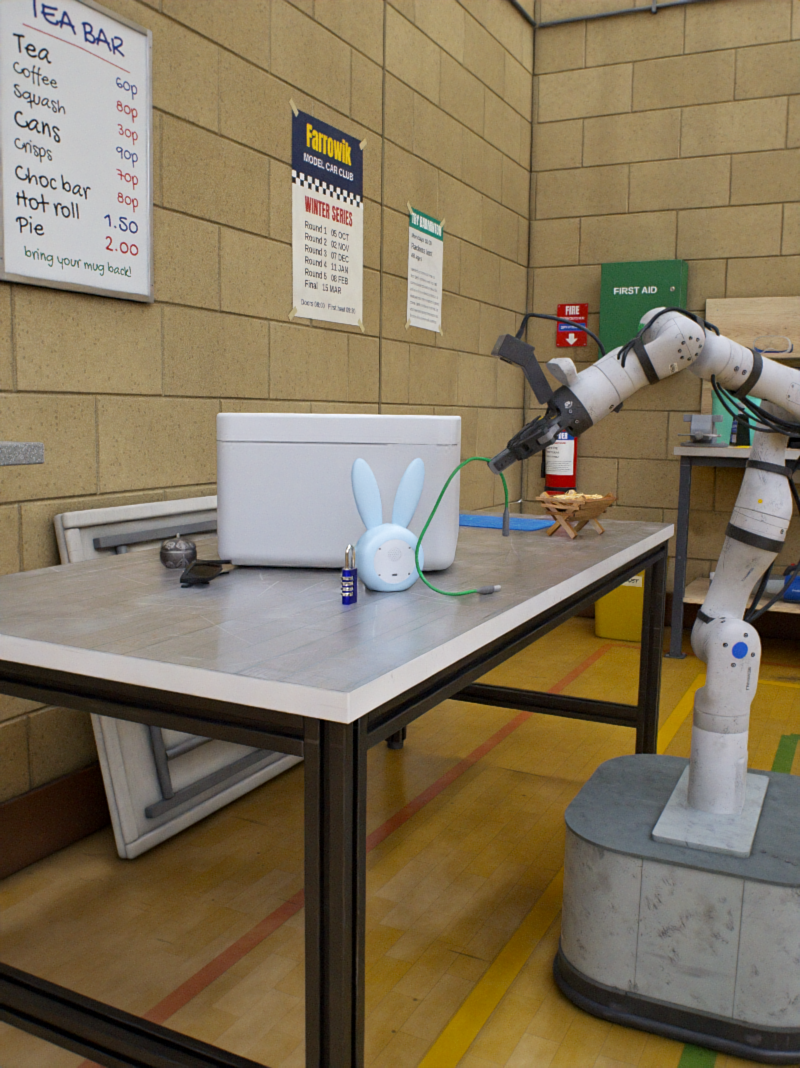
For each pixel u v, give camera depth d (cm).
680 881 142.6
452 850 210.5
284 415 152.8
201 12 230.2
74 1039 114.5
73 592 135.8
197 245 236.2
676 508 434.8
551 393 138.0
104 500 214.2
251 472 154.3
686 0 404.8
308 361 286.3
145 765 210.5
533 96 442.9
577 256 442.1
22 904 183.1
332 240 293.0
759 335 408.0
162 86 220.2
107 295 207.7
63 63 191.5
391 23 316.3
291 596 135.6
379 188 317.6
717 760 156.4
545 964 166.3
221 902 186.0
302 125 273.3
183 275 232.4
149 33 212.2
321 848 94.6
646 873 144.8
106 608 125.2
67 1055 139.5
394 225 329.1
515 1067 139.1
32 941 170.2
